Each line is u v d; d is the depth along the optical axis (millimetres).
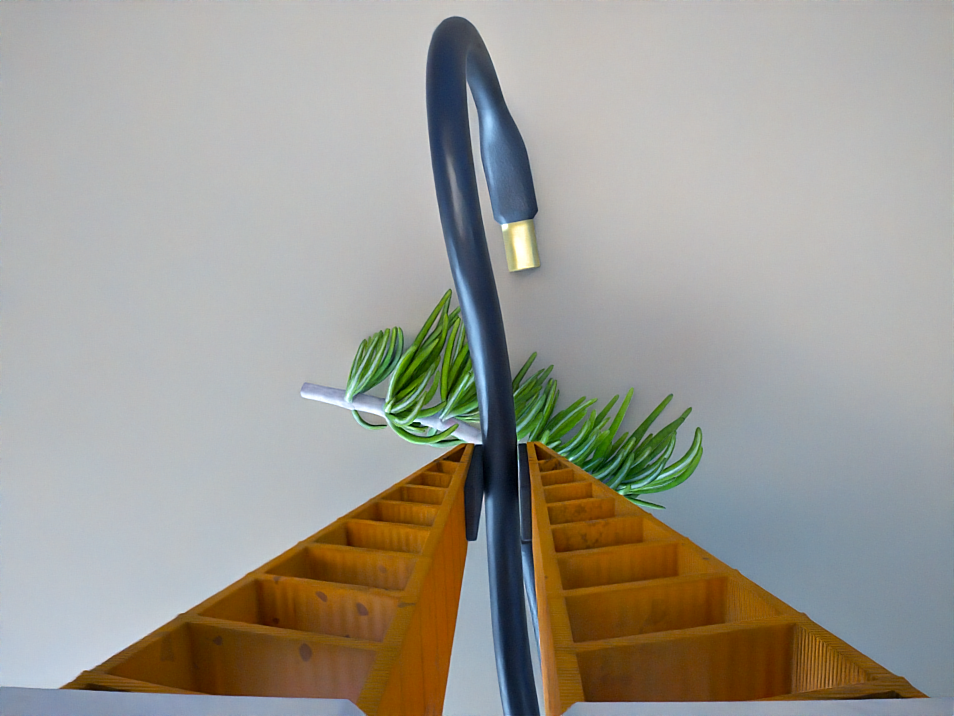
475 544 200
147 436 219
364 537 80
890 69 158
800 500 178
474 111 181
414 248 190
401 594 57
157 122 201
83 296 216
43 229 216
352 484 206
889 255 165
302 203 195
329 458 206
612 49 171
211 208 202
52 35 205
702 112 169
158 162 203
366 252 194
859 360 170
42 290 220
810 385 173
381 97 186
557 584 58
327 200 194
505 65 177
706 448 182
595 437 169
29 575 240
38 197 215
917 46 156
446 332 184
